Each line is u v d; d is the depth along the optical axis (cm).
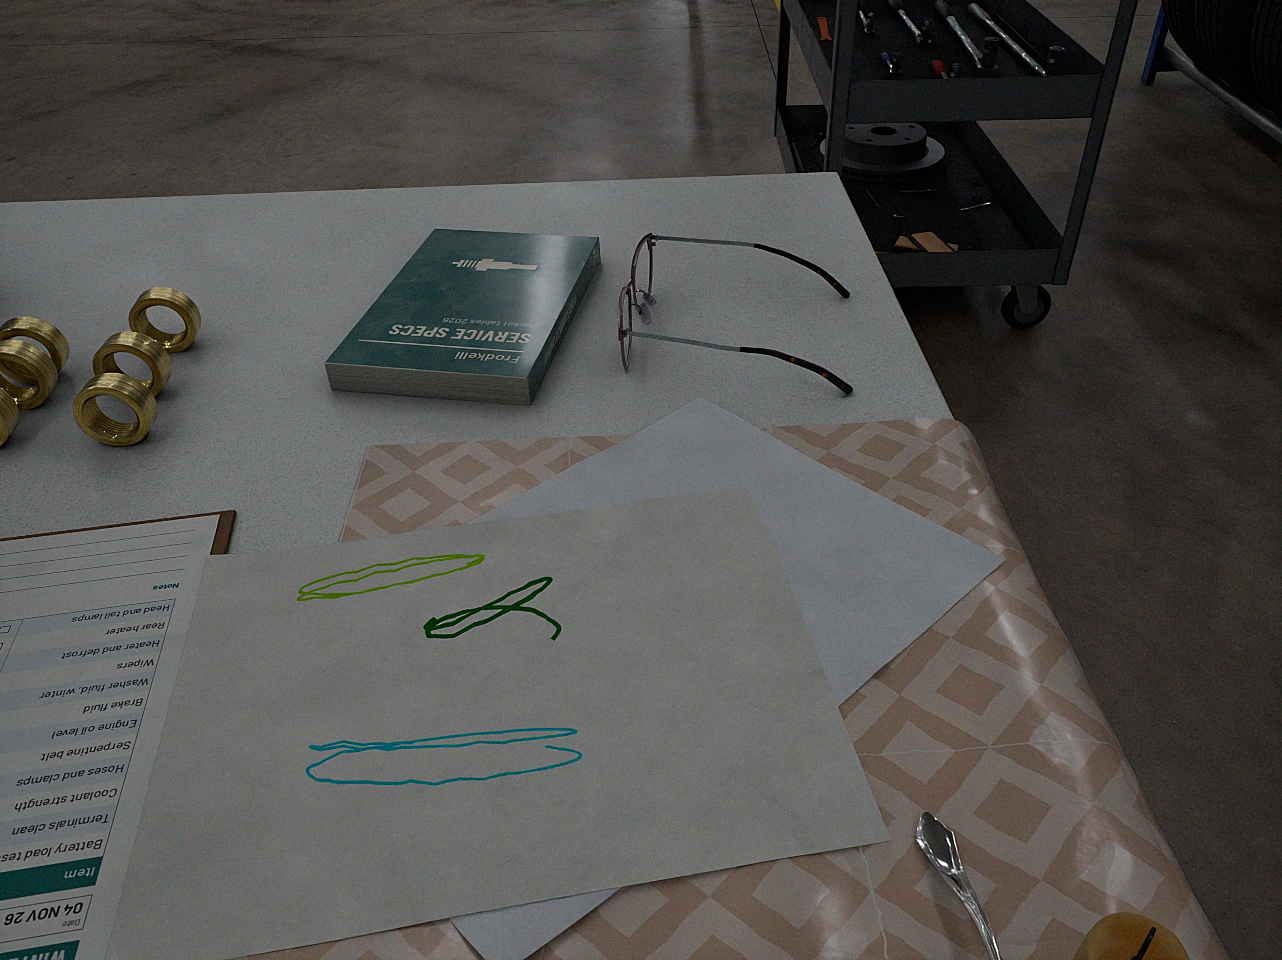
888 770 40.0
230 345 68.3
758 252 77.4
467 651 45.4
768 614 46.6
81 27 438.1
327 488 55.6
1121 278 230.7
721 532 51.3
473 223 83.1
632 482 55.0
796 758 40.4
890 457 55.7
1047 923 34.6
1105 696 136.3
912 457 55.6
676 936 34.8
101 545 51.7
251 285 75.3
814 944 34.3
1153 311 218.3
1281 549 158.1
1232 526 162.7
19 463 58.2
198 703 43.4
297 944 35.0
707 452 56.8
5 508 54.9
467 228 82.3
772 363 64.7
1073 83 178.0
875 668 43.7
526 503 53.8
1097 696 136.3
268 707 43.3
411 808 39.2
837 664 44.1
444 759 40.9
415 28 422.1
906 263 199.4
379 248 79.8
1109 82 177.5
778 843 37.5
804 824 38.1
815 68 200.3
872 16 223.7
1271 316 215.3
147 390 58.6
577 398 62.0
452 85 358.7
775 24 412.3
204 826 38.8
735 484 54.5
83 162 307.3
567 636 46.0
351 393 63.2
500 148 307.5
